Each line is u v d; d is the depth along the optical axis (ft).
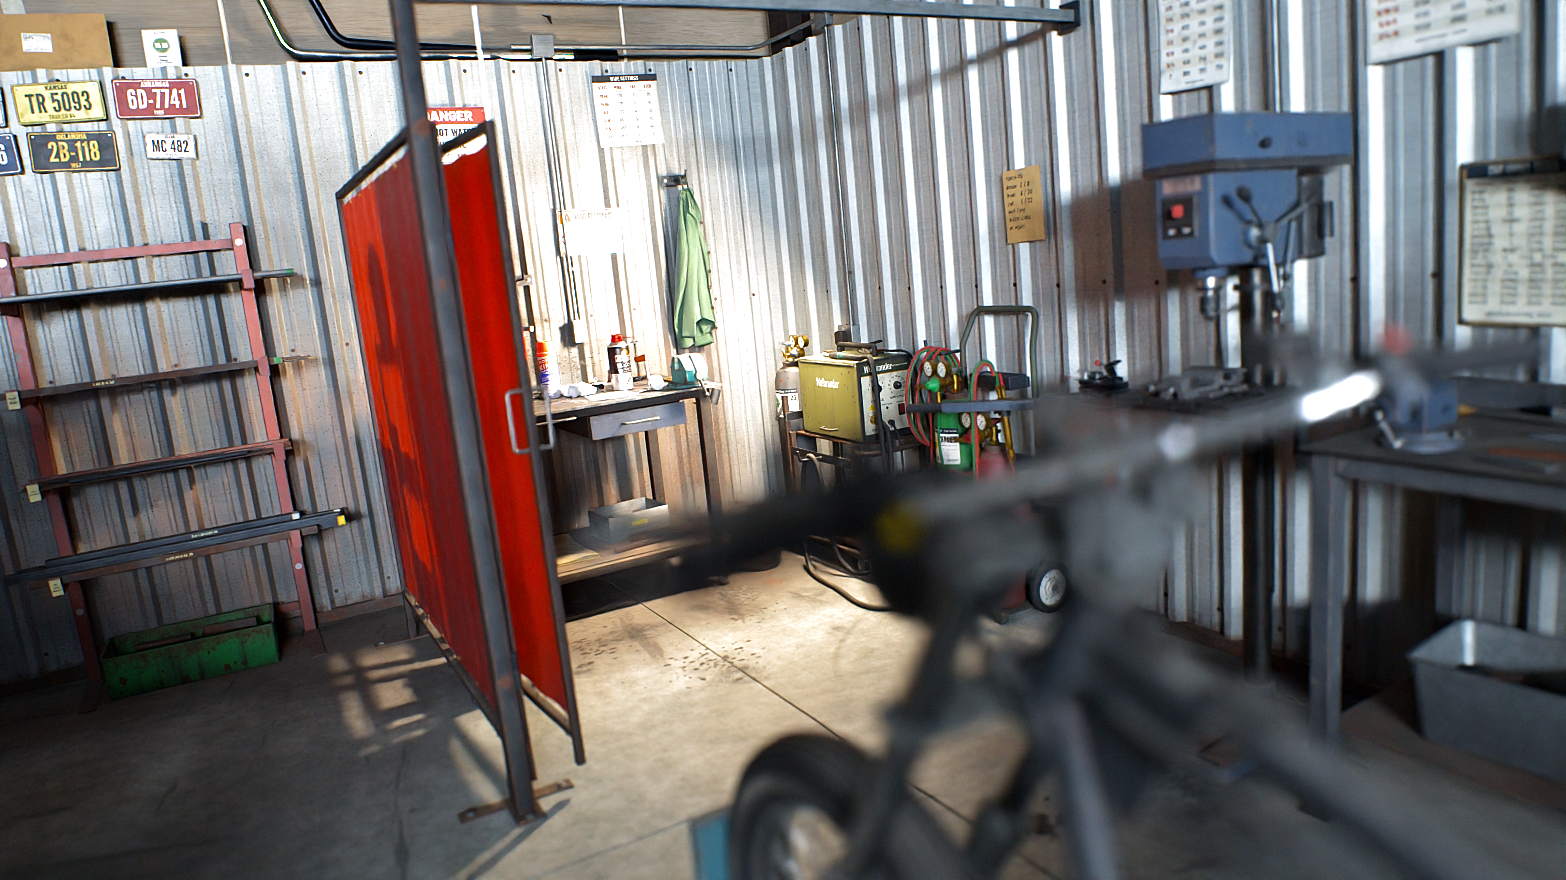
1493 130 7.794
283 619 14.613
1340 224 9.048
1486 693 6.872
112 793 9.991
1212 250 7.826
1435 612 8.483
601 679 11.848
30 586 11.786
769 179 17.638
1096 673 2.664
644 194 16.661
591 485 16.778
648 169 16.575
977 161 13.025
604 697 11.337
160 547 12.887
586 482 16.722
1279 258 8.291
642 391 14.345
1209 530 10.930
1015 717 2.843
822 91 15.915
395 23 7.703
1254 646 9.073
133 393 13.365
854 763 3.892
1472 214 7.945
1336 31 8.748
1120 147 11.072
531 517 9.265
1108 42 10.899
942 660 2.616
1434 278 8.410
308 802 9.517
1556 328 7.592
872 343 14.426
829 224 16.344
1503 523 8.248
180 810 9.543
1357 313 9.059
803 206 16.925
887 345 15.438
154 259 13.311
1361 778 2.043
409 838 8.740
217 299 13.704
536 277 15.894
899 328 15.235
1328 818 2.073
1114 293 11.409
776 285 17.973
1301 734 2.176
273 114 13.825
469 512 8.419
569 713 9.238
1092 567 2.420
